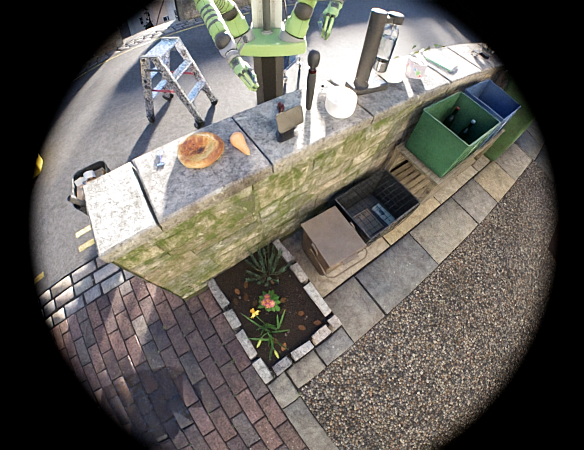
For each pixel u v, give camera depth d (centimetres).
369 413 138.5
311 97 115.8
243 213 125.1
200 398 138.3
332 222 155.9
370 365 152.4
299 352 144.7
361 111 125.5
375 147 162.5
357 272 182.6
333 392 144.2
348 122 120.6
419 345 158.9
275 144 110.6
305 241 166.1
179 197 94.8
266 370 138.6
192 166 99.0
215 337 156.2
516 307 172.2
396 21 101.8
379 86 133.0
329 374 149.2
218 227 121.9
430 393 144.0
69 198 136.7
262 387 143.6
